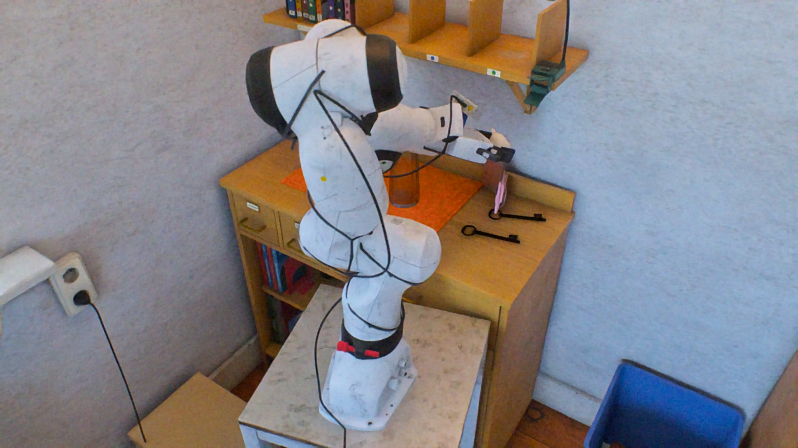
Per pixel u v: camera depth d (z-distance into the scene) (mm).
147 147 1444
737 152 1249
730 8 1121
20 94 1149
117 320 1541
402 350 1155
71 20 1186
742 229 1327
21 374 1351
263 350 2088
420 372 1218
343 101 767
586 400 1867
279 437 1121
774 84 1145
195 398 1762
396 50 770
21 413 1384
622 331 1668
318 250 1001
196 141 1570
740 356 1496
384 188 879
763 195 1264
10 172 1182
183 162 1556
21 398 1371
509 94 1484
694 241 1407
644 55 1254
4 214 1200
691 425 1645
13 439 1388
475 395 1448
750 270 1366
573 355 1823
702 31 1169
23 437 1410
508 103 1499
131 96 1360
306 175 804
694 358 1578
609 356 1743
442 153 1153
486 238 1439
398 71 764
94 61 1256
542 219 1489
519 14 1362
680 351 1592
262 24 1631
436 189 1605
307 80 752
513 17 1374
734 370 1527
